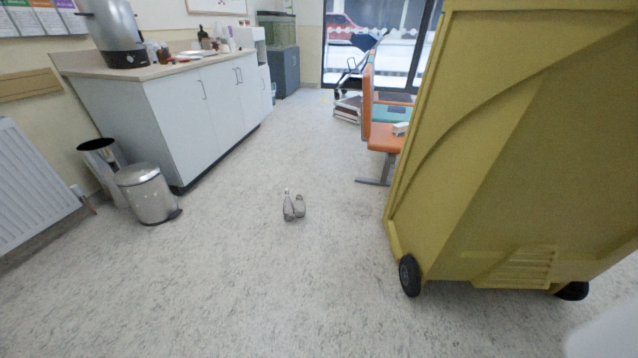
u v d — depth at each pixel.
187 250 1.356
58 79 1.337
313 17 3.874
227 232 1.474
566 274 0.972
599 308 1.112
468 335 1.008
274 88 3.813
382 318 1.061
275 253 1.347
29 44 1.204
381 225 1.543
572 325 1.048
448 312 1.087
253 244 1.398
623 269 1.291
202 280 1.202
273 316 1.061
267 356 0.935
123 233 1.455
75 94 1.426
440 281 1.216
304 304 1.108
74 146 1.461
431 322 1.050
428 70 0.953
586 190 0.712
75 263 1.274
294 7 3.853
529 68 0.512
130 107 1.370
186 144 1.645
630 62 0.491
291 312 1.077
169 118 1.468
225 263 1.287
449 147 0.840
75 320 1.036
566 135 0.599
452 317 1.069
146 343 0.967
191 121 1.659
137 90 1.286
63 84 1.363
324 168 2.125
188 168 1.701
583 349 0.104
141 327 1.016
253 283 1.192
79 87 1.373
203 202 1.710
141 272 1.235
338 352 0.950
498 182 0.699
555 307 1.113
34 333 0.991
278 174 2.032
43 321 1.031
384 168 1.809
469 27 0.717
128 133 1.503
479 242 0.881
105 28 1.242
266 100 3.150
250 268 1.264
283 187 1.876
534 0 0.487
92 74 1.283
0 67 1.122
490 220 0.804
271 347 0.961
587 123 0.578
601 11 0.383
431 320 1.057
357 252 1.361
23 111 1.220
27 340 0.970
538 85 0.508
